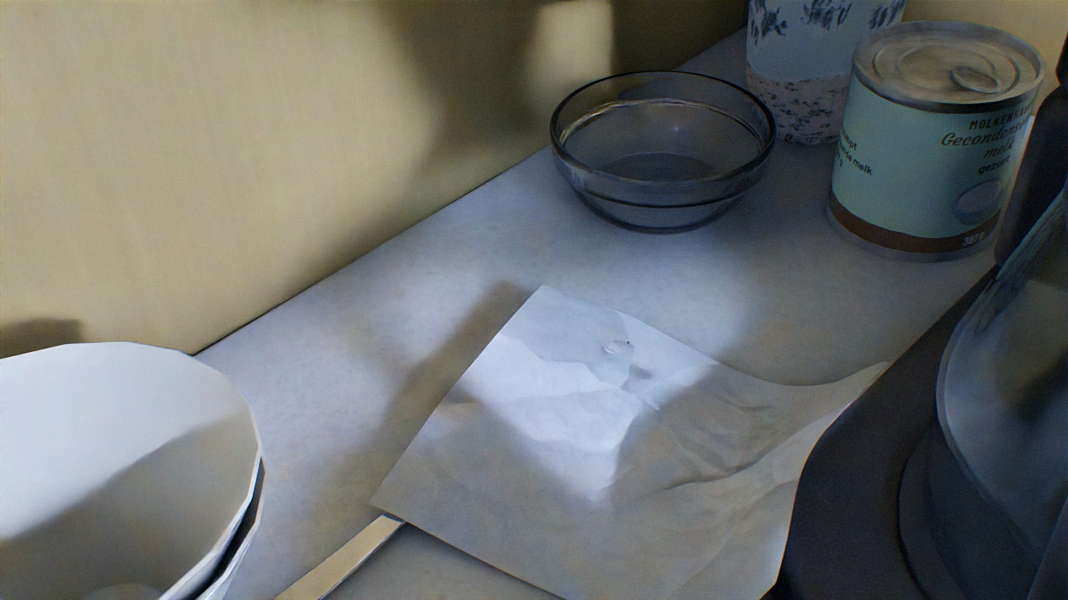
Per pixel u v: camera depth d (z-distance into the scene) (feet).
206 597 0.946
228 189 1.482
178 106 1.373
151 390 1.147
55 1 1.211
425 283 1.652
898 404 1.246
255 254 1.566
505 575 1.245
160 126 1.367
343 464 1.381
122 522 1.187
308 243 1.632
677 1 2.065
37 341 1.372
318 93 1.525
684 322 1.564
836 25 1.710
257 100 1.455
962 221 1.606
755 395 1.439
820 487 1.158
